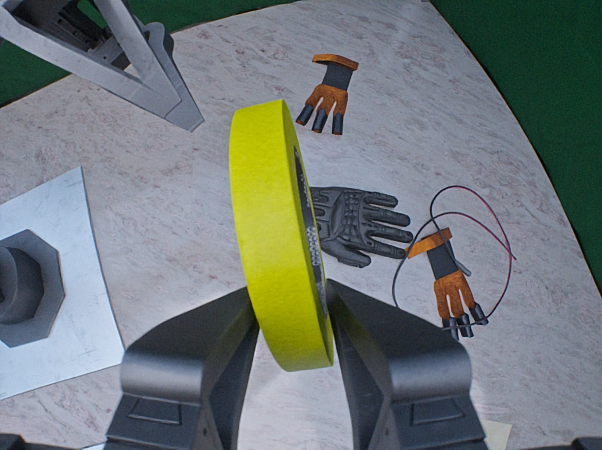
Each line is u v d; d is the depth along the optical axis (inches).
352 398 3.95
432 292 22.07
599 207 21.00
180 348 2.91
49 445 2.22
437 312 21.73
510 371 20.77
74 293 20.29
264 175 4.30
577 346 21.42
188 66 25.79
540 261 23.14
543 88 22.48
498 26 24.17
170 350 2.85
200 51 26.27
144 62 4.66
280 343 4.59
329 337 6.10
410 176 24.21
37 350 18.98
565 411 20.01
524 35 22.22
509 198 24.37
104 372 19.41
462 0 26.19
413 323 3.45
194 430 2.40
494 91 27.29
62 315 19.82
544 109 23.19
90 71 4.41
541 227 23.93
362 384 4.07
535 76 22.78
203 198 22.89
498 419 19.78
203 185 23.13
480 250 23.06
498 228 23.61
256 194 4.24
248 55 26.34
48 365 18.80
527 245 23.42
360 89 26.00
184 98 7.12
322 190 22.45
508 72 25.59
